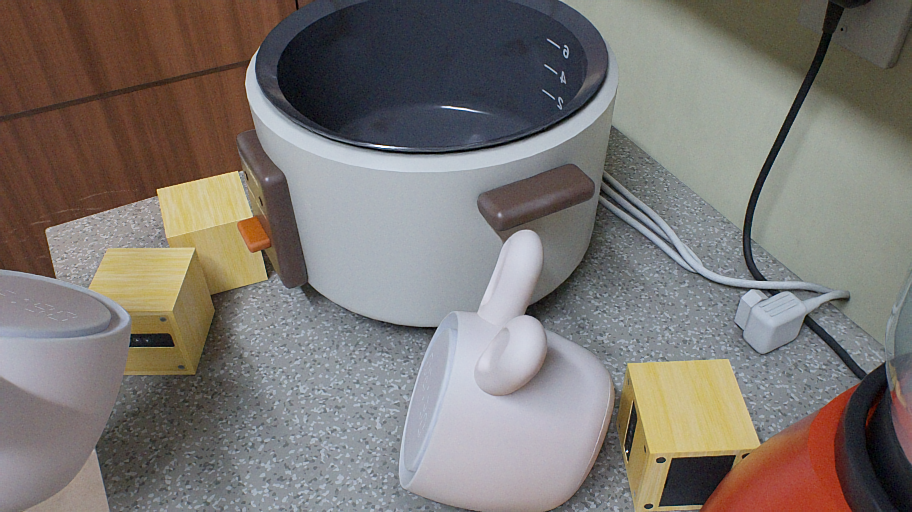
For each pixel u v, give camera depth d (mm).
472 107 685
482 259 511
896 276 562
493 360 401
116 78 1606
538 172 481
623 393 500
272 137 496
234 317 602
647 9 706
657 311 602
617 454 510
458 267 512
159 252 559
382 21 631
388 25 635
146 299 526
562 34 587
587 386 430
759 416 531
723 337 582
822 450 336
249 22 1657
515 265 416
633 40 737
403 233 491
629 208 685
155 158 1749
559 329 590
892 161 534
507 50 639
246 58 1702
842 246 596
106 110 1636
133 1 1531
